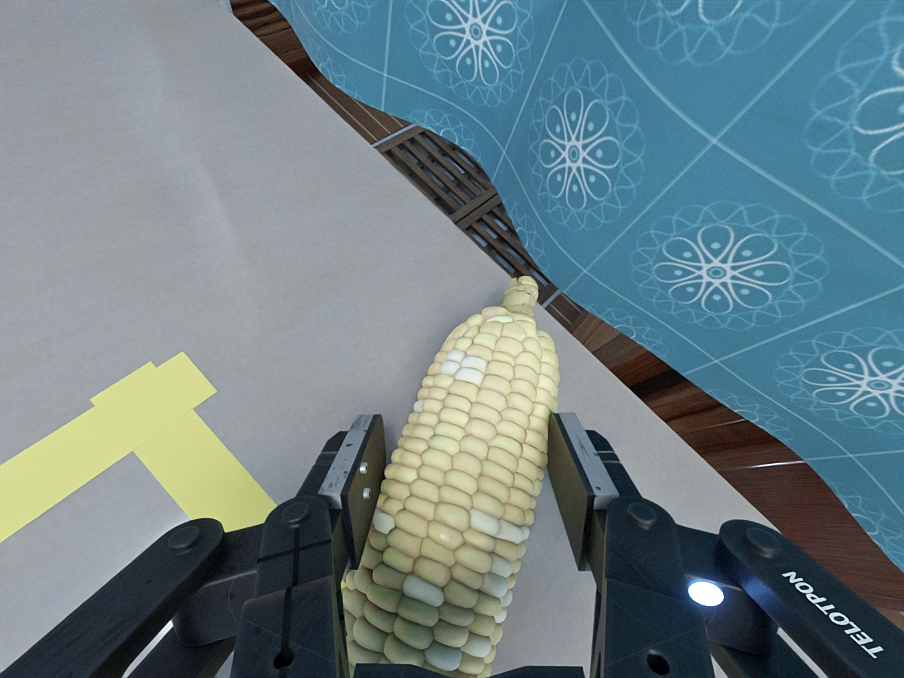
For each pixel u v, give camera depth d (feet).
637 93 0.389
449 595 0.301
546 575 0.460
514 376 0.388
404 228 0.601
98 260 0.478
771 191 0.372
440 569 0.305
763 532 0.225
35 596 0.354
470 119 0.642
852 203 0.348
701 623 0.167
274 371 0.476
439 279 0.581
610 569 0.210
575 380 0.569
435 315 0.556
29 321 0.436
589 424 0.547
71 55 0.580
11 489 0.377
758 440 0.922
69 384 0.422
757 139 0.347
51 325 0.439
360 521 0.307
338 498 0.275
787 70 0.305
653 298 0.539
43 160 0.510
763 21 0.296
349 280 0.546
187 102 0.596
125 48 0.608
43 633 0.346
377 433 0.370
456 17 0.531
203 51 0.642
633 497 0.261
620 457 0.539
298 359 0.488
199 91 0.609
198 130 0.582
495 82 0.570
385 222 0.597
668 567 0.211
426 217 0.619
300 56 3.789
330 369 0.493
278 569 0.215
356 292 0.541
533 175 0.569
